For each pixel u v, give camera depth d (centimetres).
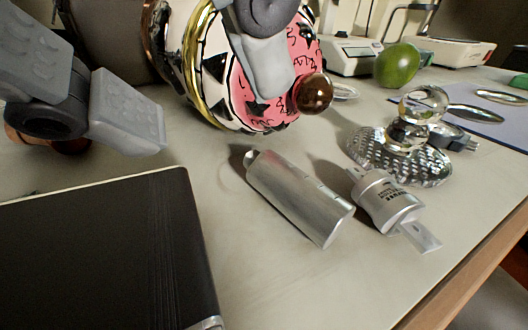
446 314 9.1
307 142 20.3
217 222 12.3
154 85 31.4
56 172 15.0
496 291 17.2
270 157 12.9
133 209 8.0
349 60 38.8
